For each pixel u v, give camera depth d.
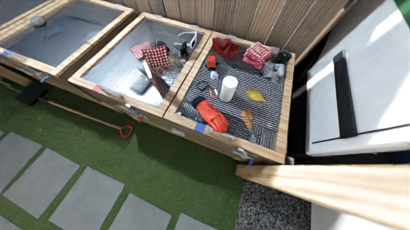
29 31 0.996
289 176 0.455
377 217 0.212
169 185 1.155
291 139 0.971
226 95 0.664
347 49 0.746
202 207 1.092
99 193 1.109
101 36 0.930
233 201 1.118
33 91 1.518
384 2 0.623
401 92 0.443
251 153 0.634
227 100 0.714
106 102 0.960
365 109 0.536
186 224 1.037
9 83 1.571
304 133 0.853
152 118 0.819
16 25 0.949
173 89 0.745
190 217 1.058
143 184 1.152
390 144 0.428
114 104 0.899
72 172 1.172
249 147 0.613
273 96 0.760
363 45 0.652
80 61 0.861
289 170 0.466
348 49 0.738
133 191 1.126
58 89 1.557
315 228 0.614
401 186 0.198
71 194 1.099
